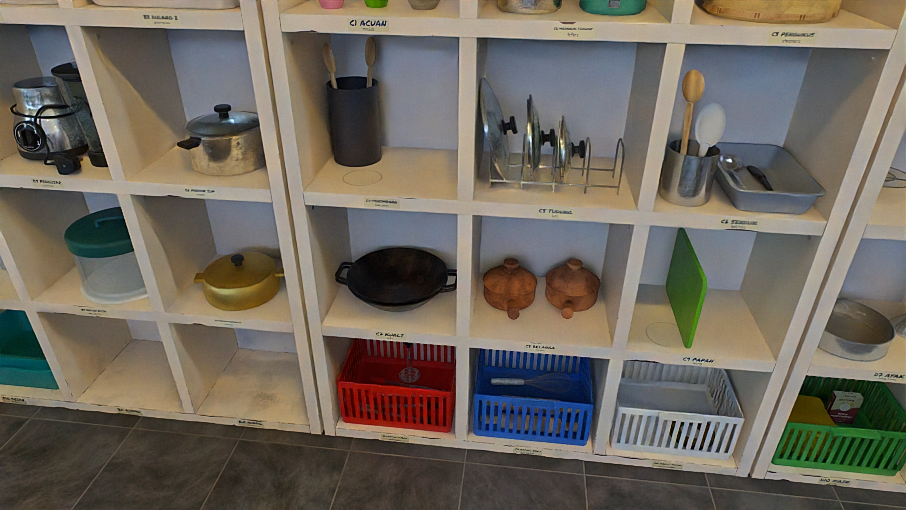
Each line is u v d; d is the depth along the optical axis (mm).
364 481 1689
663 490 1668
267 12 1212
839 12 1252
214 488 1667
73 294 1733
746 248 1694
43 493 1651
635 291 1440
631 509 1616
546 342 1555
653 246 1727
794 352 1471
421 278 1754
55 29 1617
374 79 1519
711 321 1635
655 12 1243
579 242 1750
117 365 2050
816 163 1357
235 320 1642
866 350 1478
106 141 1410
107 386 1962
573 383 1977
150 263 1580
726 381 1767
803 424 1610
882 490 1671
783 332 1465
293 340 2080
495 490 1665
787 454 1671
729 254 1710
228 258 1742
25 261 1672
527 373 2005
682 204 1351
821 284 1388
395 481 1690
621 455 1728
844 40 1110
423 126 1628
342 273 1785
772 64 1442
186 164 1552
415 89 1579
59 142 1541
